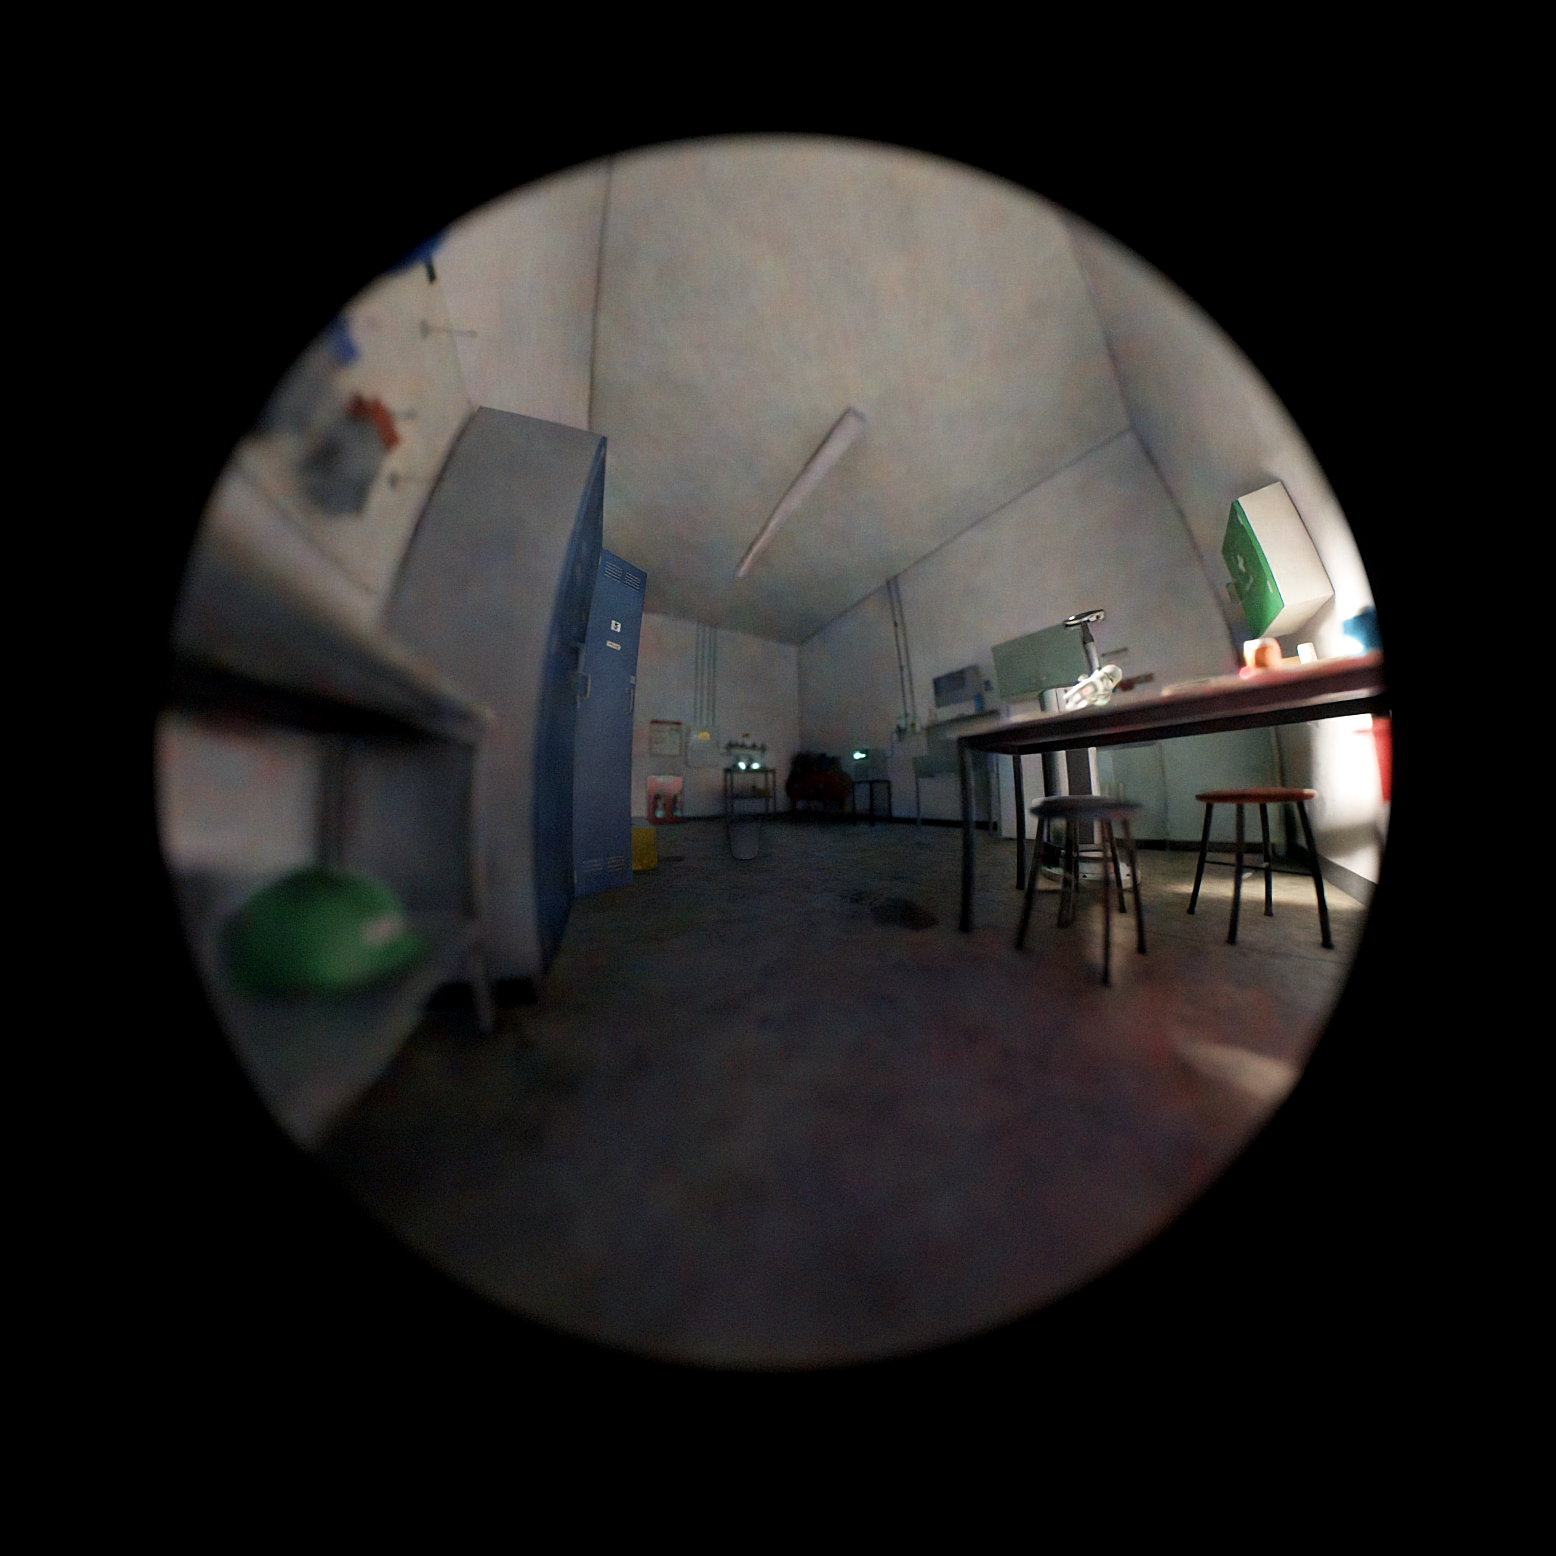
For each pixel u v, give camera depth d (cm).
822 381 163.4
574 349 104.4
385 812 45.3
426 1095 26.6
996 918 96.5
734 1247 17.2
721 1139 30.7
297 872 22.5
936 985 65.2
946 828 325.9
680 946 92.5
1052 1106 27.8
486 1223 14.5
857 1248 16.6
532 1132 26.9
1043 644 220.5
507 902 56.6
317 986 17.3
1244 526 52.1
